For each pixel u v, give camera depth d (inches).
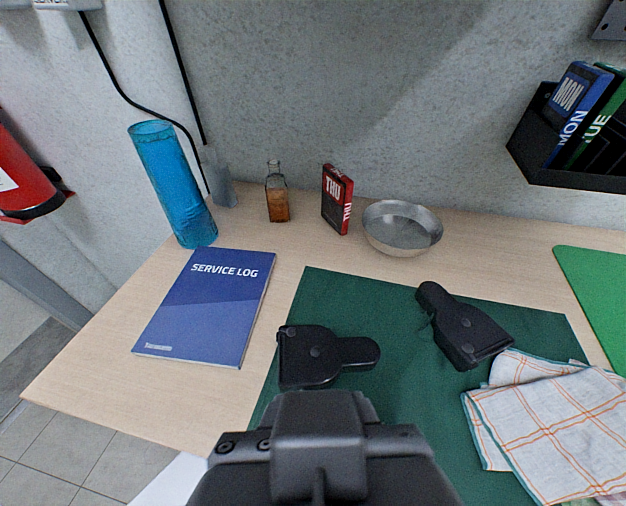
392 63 16.41
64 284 43.62
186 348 13.26
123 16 18.01
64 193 33.12
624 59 13.97
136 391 12.37
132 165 27.86
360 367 12.39
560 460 9.91
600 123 12.74
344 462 3.17
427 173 20.98
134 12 17.68
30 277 38.50
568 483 9.48
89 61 20.83
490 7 13.75
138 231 36.66
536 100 15.78
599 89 11.87
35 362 44.41
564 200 20.00
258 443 4.40
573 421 10.59
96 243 41.95
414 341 14.07
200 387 12.49
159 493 13.00
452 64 15.77
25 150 28.18
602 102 12.40
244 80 19.16
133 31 18.53
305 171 23.46
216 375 12.88
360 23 15.40
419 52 15.73
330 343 12.80
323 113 19.53
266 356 13.54
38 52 21.28
